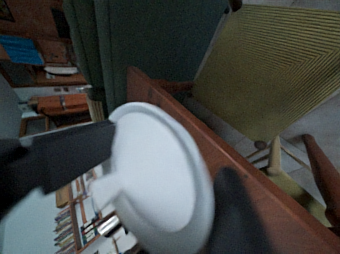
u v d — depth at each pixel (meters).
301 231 0.114
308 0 0.440
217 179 0.051
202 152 0.199
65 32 3.097
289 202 0.128
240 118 0.386
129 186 0.052
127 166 0.054
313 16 0.223
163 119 0.051
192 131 0.205
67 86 4.189
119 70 0.424
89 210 2.219
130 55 0.410
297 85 0.264
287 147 0.616
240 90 0.365
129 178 0.052
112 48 0.366
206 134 0.187
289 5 0.482
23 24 2.669
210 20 0.552
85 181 2.583
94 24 0.418
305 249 0.115
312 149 0.418
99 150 0.064
